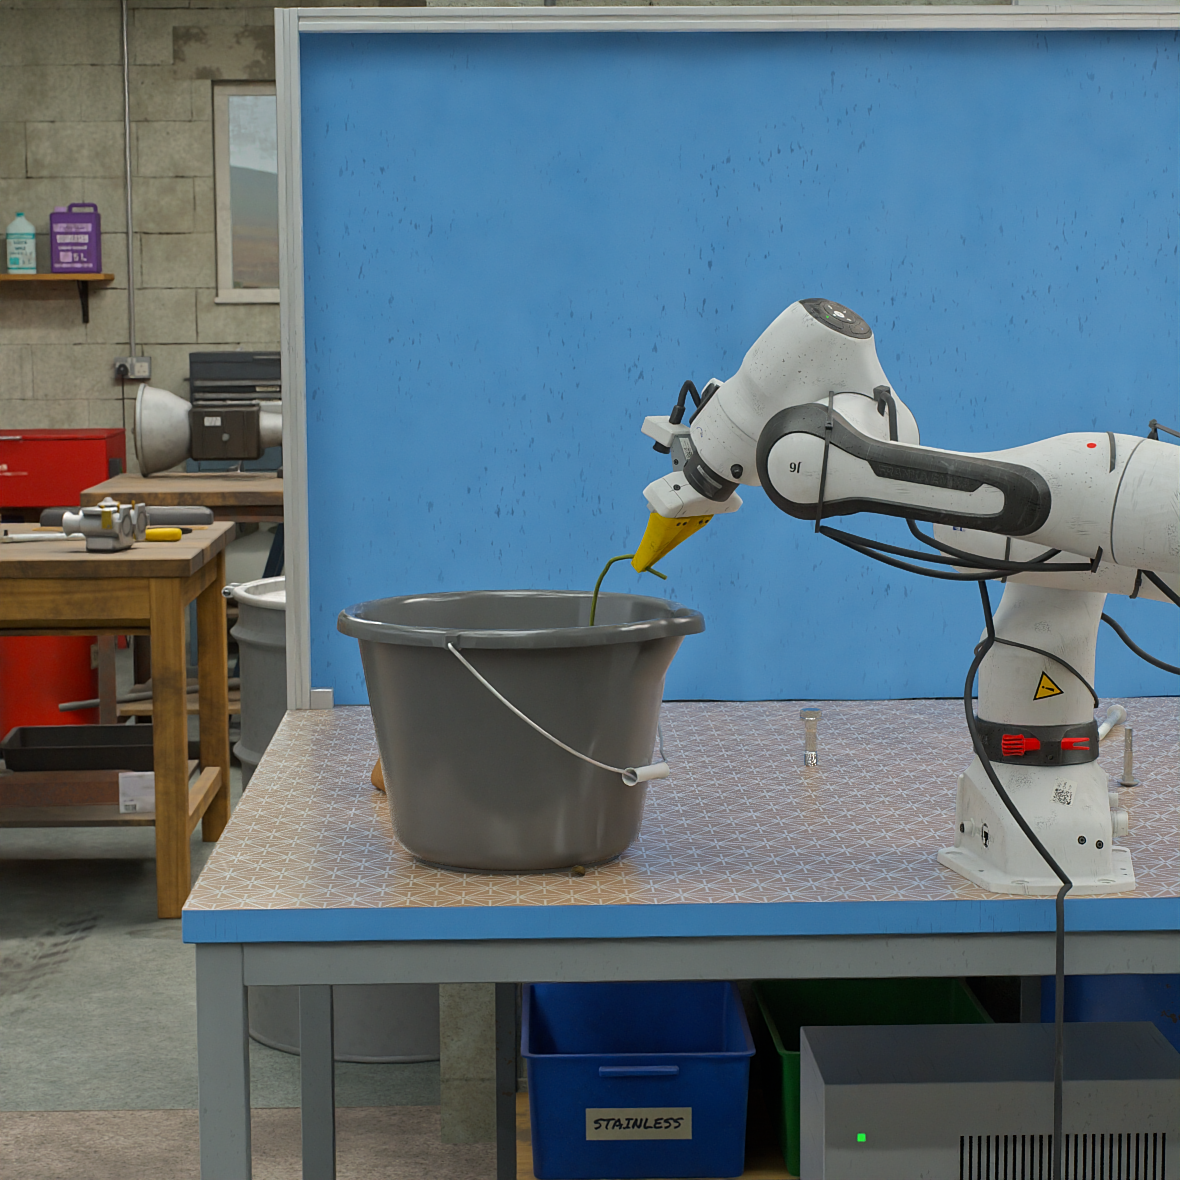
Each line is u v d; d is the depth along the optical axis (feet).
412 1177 14.271
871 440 7.445
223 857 8.629
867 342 7.745
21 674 27.345
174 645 19.999
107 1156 14.652
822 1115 9.903
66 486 33.854
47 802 20.934
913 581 11.851
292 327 11.509
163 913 20.221
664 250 11.658
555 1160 13.292
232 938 7.910
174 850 20.170
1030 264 11.694
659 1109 13.257
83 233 34.984
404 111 11.538
